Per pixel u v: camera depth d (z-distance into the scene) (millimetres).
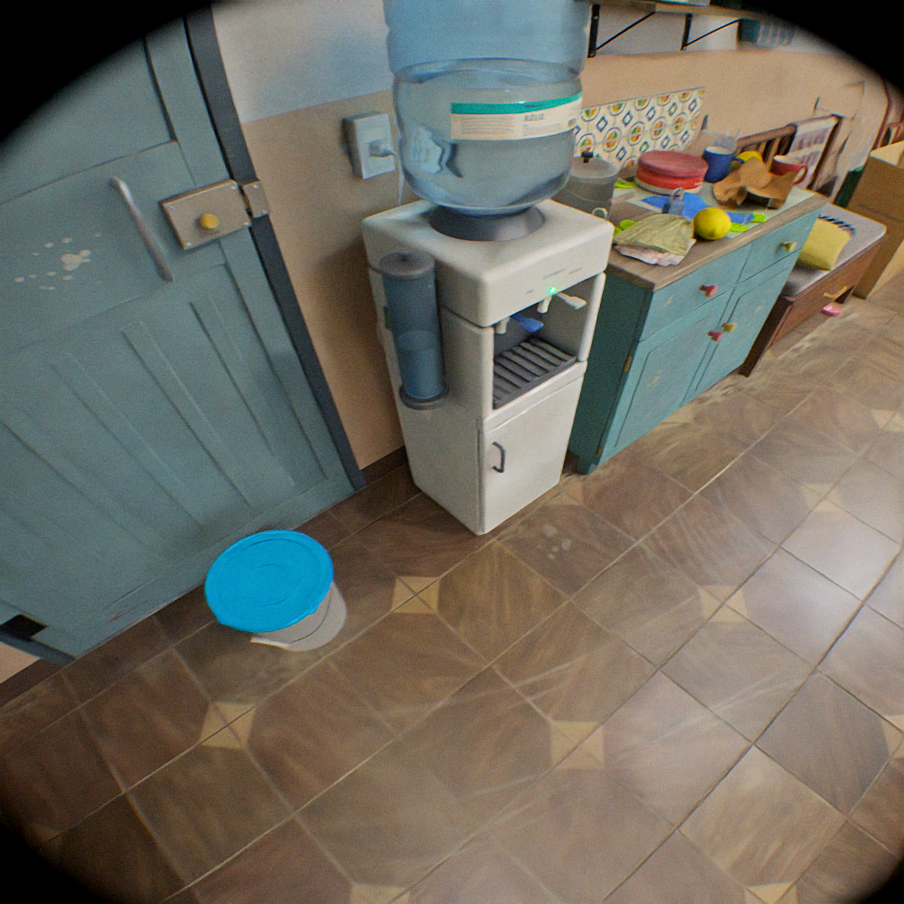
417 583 1453
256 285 965
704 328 1368
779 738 1176
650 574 1464
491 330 858
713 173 1324
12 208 612
